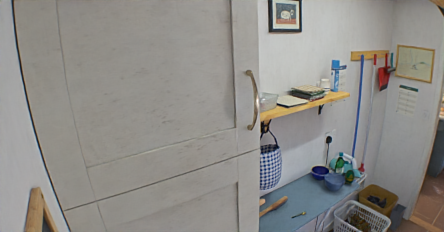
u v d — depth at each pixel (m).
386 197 2.601
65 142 0.507
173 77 0.615
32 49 0.421
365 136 2.378
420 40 1.996
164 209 0.701
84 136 0.534
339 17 1.706
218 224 0.831
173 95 0.628
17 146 0.323
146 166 0.630
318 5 1.560
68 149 0.514
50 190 0.488
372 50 2.059
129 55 0.544
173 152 0.662
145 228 0.683
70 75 0.485
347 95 1.647
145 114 0.602
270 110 1.358
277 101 1.459
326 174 1.756
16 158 0.305
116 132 0.574
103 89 0.532
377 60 2.161
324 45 1.687
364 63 2.038
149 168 0.636
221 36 0.654
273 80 1.514
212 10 0.619
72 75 0.487
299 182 1.848
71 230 0.557
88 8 0.466
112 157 0.583
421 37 1.979
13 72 0.366
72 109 0.505
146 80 0.581
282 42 1.475
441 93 1.961
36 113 0.457
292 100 1.471
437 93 1.963
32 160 0.398
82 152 0.545
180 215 0.737
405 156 2.390
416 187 2.309
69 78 0.485
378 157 2.689
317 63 1.692
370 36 2.000
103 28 0.496
